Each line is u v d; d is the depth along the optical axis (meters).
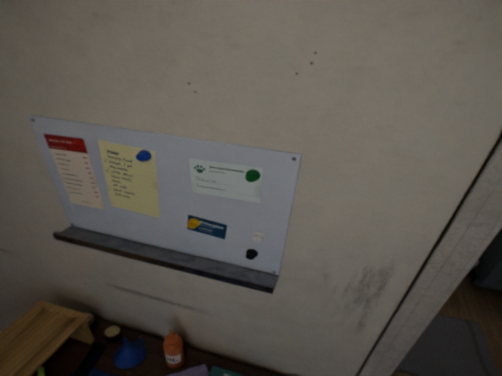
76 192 0.744
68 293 1.091
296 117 0.494
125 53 0.514
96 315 1.128
